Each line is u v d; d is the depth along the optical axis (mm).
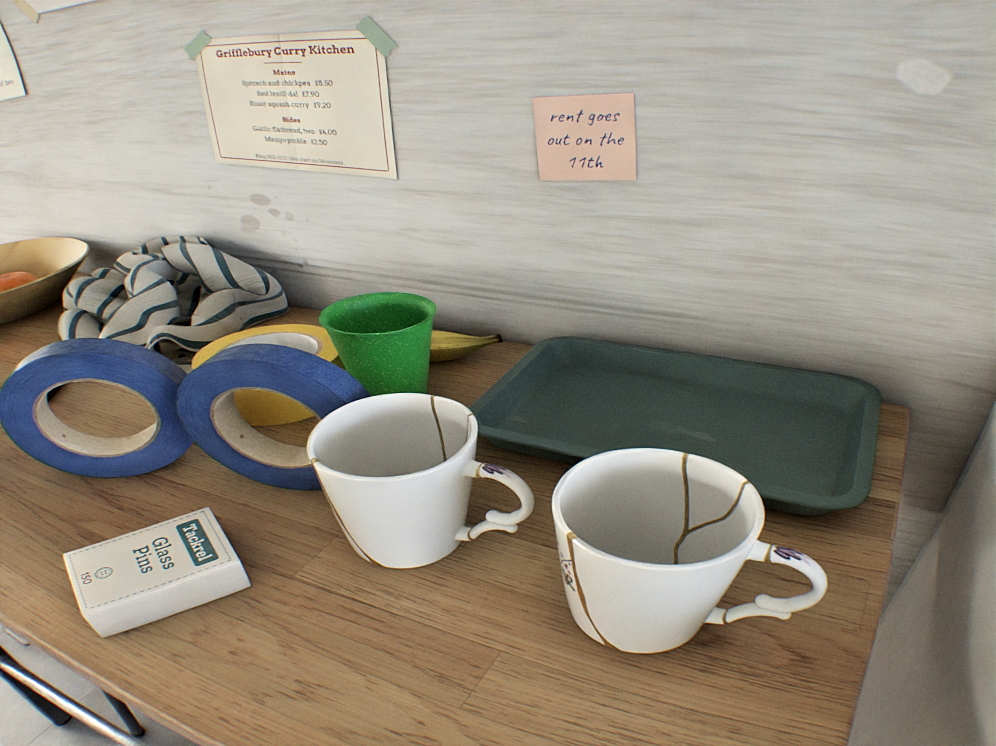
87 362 446
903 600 581
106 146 776
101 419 583
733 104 471
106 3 649
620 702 322
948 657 372
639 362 595
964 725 319
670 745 296
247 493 483
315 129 634
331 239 708
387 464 446
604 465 357
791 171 481
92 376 453
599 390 579
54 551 434
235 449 473
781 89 450
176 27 632
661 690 326
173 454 502
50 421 484
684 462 353
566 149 542
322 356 571
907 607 551
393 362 518
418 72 559
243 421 486
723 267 545
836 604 366
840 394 533
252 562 422
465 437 406
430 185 618
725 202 514
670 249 555
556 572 403
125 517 465
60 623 375
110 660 351
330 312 538
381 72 572
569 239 589
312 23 571
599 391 577
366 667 349
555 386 588
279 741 307
